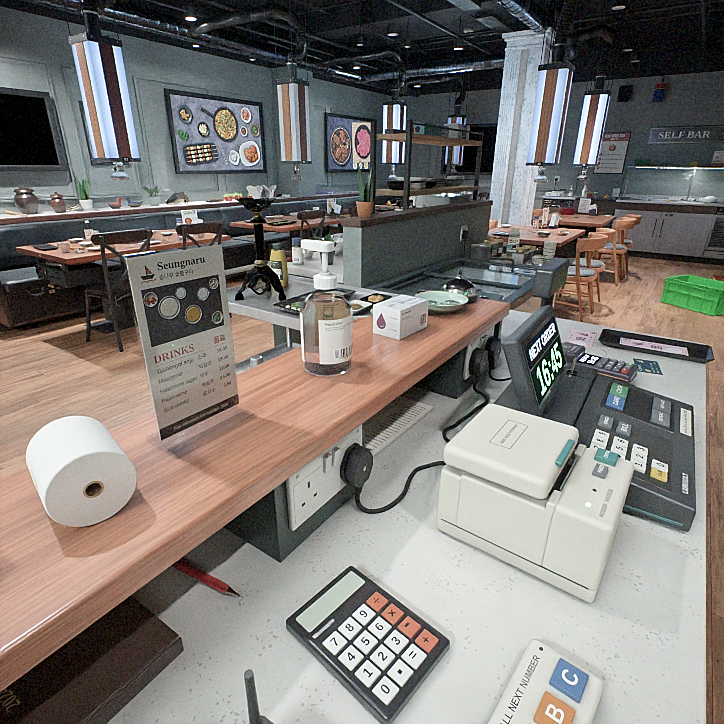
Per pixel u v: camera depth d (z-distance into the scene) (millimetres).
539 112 4294
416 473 725
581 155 5825
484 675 439
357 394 626
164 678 434
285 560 564
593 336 1316
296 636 466
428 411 900
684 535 608
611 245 5792
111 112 3520
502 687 429
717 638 1451
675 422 787
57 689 405
